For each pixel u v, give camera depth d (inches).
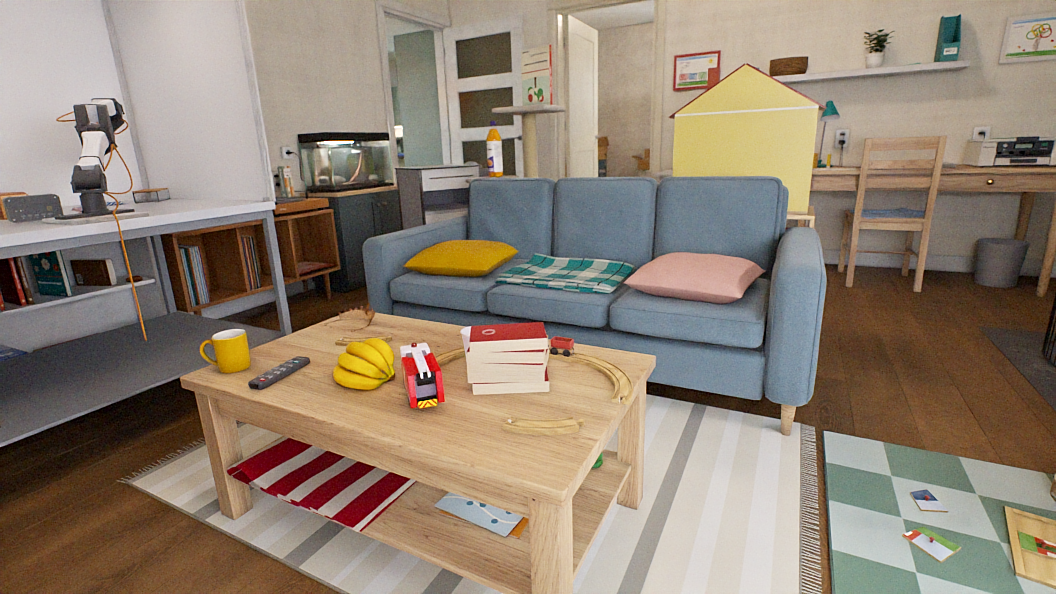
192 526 56.37
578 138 204.47
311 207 132.37
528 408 43.82
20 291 87.42
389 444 39.87
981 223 140.49
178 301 108.24
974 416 71.90
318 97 150.19
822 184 136.23
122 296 109.19
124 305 109.67
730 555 49.29
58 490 63.52
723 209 87.69
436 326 65.07
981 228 140.74
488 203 109.73
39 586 49.15
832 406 76.00
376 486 51.88
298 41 142.69
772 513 54.56
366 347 49.47
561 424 40.20
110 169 94.14
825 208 156.85
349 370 52.91
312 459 57.04
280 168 129.34
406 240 97.20
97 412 83.00
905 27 137.93
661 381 73.16
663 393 81.92
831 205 155.93
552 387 47.45
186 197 94.47
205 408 53.48
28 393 69.78
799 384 63.77
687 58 163.79
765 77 88.34
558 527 34.94
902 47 139.23
